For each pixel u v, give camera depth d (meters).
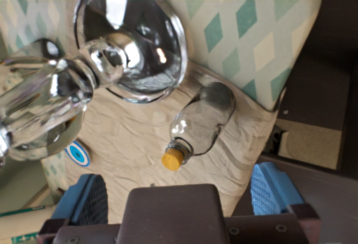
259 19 0.234
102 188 0.181
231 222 0.119
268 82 0.263
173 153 0.219
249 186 0.477
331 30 1.040
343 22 1.008
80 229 0.121
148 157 0.414
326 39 1.064
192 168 0.383
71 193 0.155
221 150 0.337
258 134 0.300
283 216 0.120
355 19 0.987
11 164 0.721
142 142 0.400
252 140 0.306
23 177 0.782
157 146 0.389
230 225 0.117
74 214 0.141
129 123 0.388
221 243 0.080
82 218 0.143
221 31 0.255
